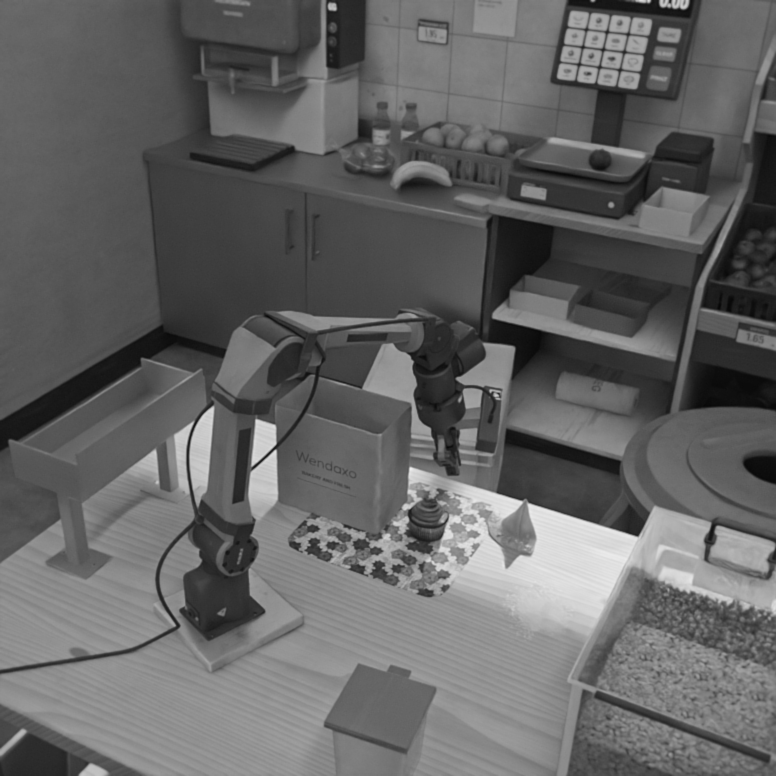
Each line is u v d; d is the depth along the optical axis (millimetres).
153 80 3487
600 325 3104
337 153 3555
